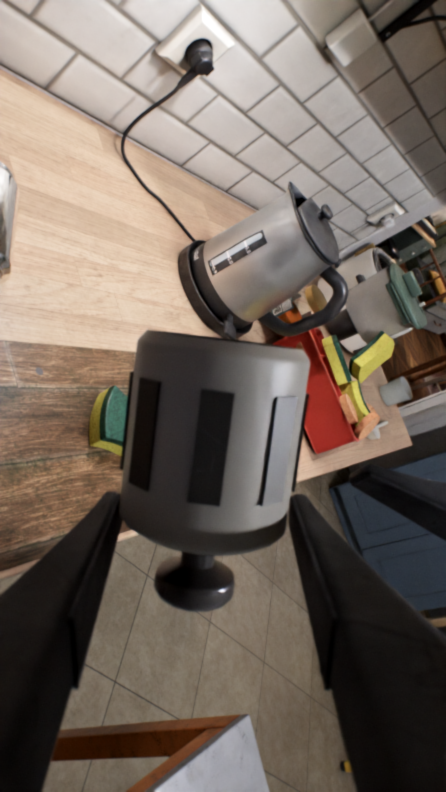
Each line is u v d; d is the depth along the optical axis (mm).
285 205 793
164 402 133
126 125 867
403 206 1485
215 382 128
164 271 831
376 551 2898
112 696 1520
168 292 818
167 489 134
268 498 137
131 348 697
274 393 133
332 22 806
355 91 969
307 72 884
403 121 1103
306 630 2395
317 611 121
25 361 553
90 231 721
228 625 2005
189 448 131
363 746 89
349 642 101
